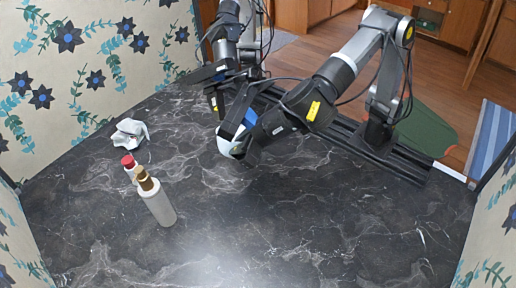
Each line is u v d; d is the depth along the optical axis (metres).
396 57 0.565
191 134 0.932
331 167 0.812
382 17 0.455
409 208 0.700
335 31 3.377
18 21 0.583
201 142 0.903
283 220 0.697
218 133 0.466
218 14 0.639
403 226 0.664
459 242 0.616
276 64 2.781
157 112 1.027
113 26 0.841
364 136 0.811
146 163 0.845
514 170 0.508
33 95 0.717
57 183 0.793
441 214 0.679
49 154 0.843
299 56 2.893
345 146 0.848
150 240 0.661
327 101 0.417
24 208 0.720
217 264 0.618
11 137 0.702
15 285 0.380
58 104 0.802
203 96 1.085
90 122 0.935
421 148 1.899
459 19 2.742
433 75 2.630
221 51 0.611
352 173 0.793
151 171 0.822
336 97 0.426
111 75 0.925
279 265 0.614
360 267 0.599
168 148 0.889
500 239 0.423
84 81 0.848
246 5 0.826
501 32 2.515
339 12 3.815
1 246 0.429
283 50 3.002
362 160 0.826
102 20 0.799
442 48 3.111
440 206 0.696
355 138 0.827
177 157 0.859
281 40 3.185
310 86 0.405
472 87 2.488
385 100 0.682
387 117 0.715
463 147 1.901
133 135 0.884
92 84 0.878
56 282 0.566
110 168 0.834
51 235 0.659
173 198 0.751
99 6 0.766
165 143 0.906
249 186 0.775
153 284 0.581
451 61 2.870
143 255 0.632
